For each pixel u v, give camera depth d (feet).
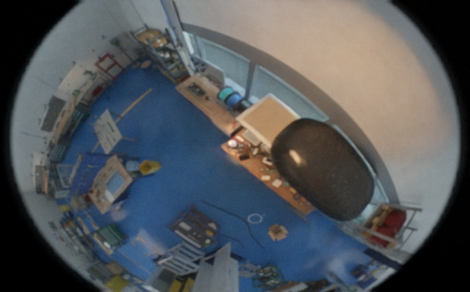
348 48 1.317
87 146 9.605
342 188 2.590
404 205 1.725
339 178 2.646
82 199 6.661
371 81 1.469
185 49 5.562
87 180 5.257
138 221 8.311
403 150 1.542
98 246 6.419
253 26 2.265
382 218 2.520
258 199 9.010
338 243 7.660
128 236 7.763
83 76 7.257
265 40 2.535
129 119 10.182
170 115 10.228
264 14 1.722
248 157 6.635
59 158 7.988
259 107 4.019
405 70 0.641
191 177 9.302
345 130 3.086
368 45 0.938
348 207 2.481
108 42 6.581
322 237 8.038
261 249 7.991
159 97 10.578
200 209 8.811
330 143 2.832
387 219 2.290
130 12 3.866
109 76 10.662
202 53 5.881
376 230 2.341
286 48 2.386
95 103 10.667
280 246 8.023
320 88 2.754
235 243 8.166
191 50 6.950
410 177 1.441
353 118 2.575
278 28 1.942
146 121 10.134
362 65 1.379
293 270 7.042
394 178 2.133
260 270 6.845
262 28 2.189
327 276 5.925
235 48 3.513
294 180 2.898
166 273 5.656
